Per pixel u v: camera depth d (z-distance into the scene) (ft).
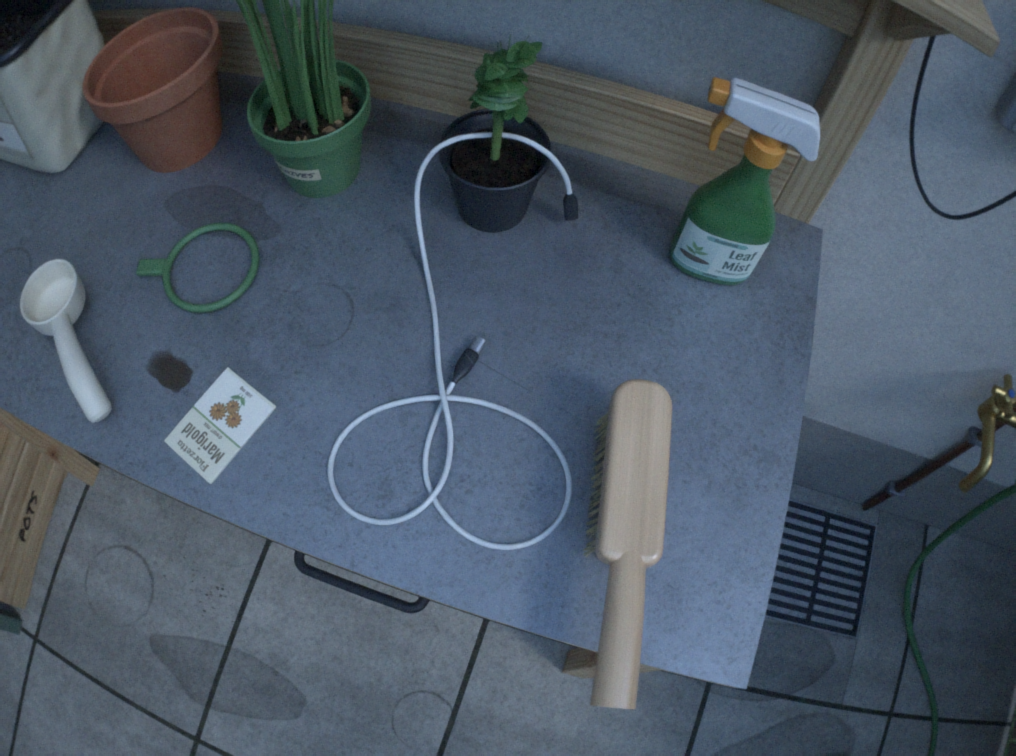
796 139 1.639
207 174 2.319
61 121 2.133
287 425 1.966
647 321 2.155
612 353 2.106
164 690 3.987
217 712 3.969
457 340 2.098
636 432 1.760
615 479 1.709
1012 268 2.287
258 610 4.268
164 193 2.282
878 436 3.840
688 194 2.368
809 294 2.233
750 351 2.133
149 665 4.044
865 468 4.234
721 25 1.954
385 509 1.886
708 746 4.043
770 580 1.850
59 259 1.998
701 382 2.082
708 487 1.953
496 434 1.987
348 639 4.237
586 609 1.804
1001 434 3.318
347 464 1.930
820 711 4.131
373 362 2.057
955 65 1.667
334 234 2.230
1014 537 4.381
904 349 3.049
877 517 4.705
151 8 2.484
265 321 2.094
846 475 4.412
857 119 1.872
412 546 1.850
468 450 1.965
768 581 1.849
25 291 1.955
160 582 4.283
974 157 1.945
